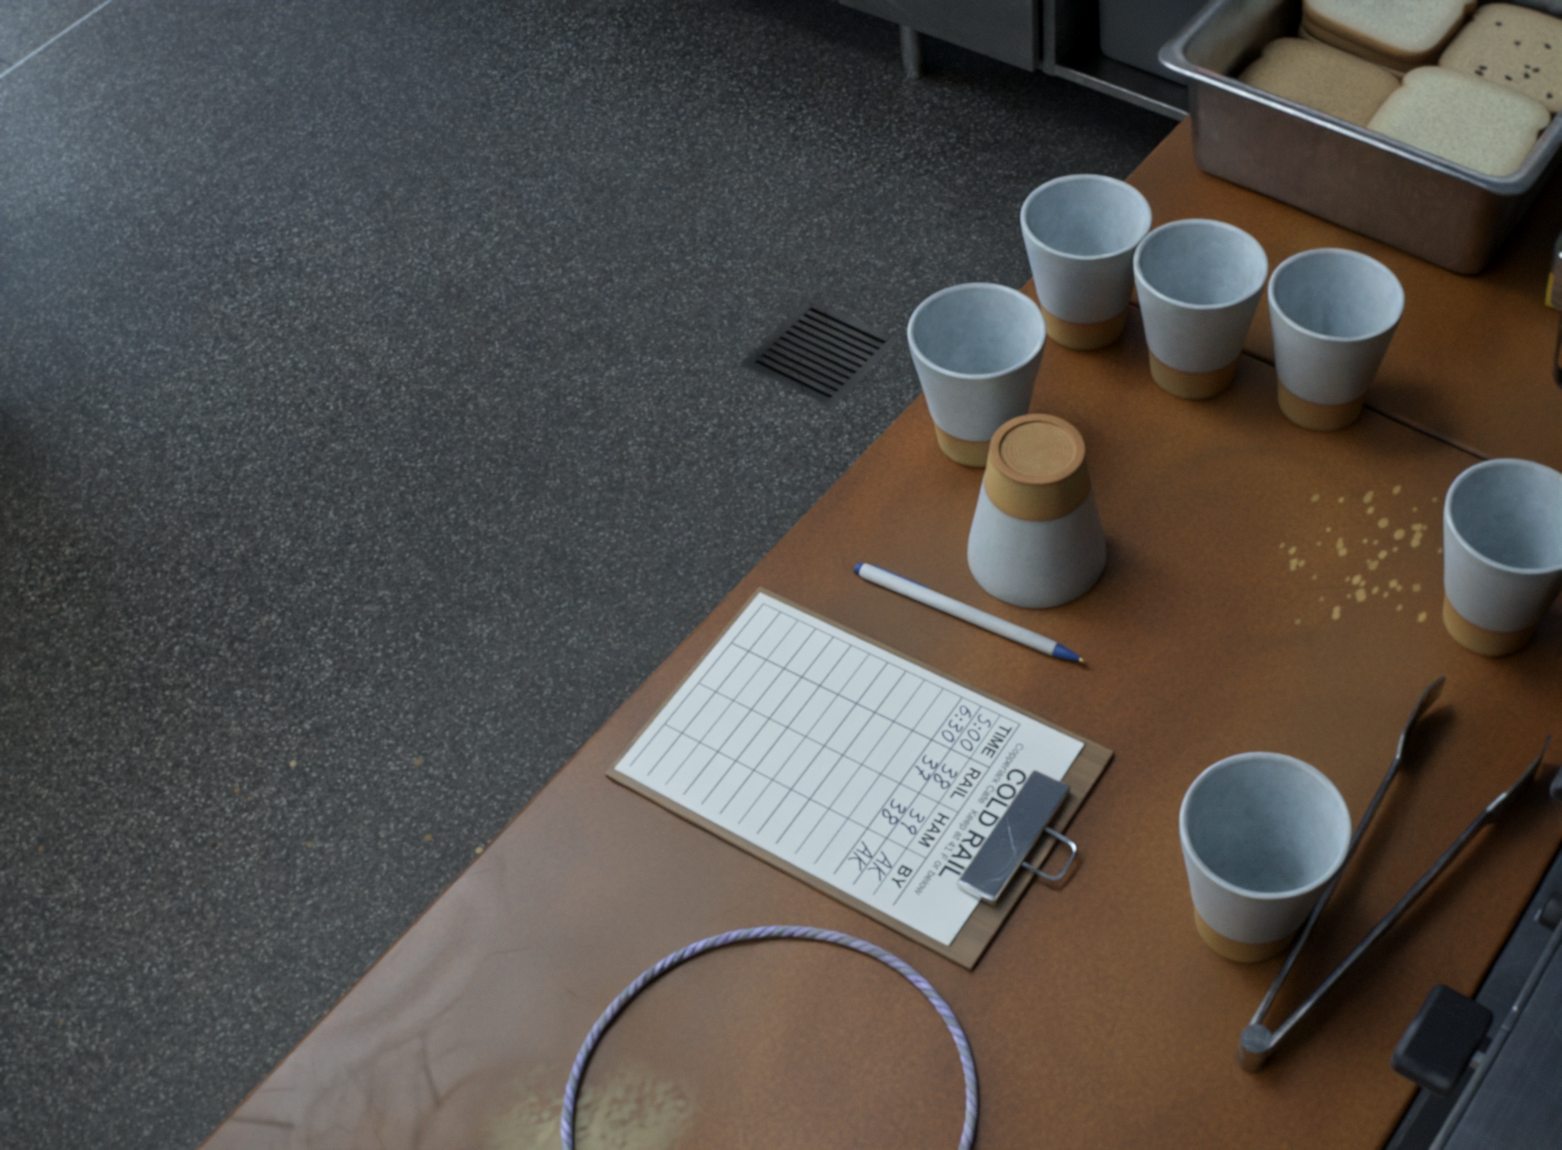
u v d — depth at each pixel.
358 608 2.267
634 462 2.376
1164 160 1.304
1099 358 1.185
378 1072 0.918
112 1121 1.855
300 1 3.164
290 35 3.097
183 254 2.746
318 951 1.966
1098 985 0.910
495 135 2.848
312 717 2.168
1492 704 0.989
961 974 0.922
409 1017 0.936
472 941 0.962
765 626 1.068
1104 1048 0.889
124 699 2.212
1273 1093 0.864
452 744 2.124
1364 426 1.126
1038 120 2.739
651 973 0.934
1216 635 1.038
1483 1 1.360
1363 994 0.891
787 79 2.863
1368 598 1.043
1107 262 1.114
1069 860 0.949
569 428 2.426
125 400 2.553
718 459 2.364
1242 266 1.123
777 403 2.417
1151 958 0.917
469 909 0.974
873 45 2.899
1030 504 1.013
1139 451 1.131
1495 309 1.180
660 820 0.998
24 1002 1.955
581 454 2.394
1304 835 0.892
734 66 2.899
